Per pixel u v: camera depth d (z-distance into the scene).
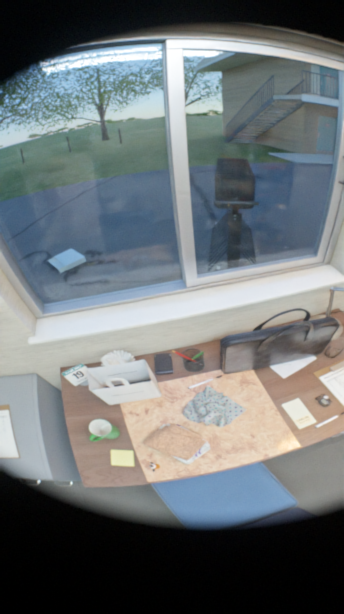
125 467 0.653
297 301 1.150
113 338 0.977
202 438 0.726
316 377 0.984
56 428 0.891
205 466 0.674
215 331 1.130
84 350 0.984
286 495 0.696
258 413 0.862
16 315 0.756
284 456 1.198
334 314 1.280
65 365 1.026
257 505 0.653
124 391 0.821
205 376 1.013
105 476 0.607
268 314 1.154
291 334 0.876
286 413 0.854
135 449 0.724
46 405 0.937
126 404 0.892
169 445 0.702
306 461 1.147
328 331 0.922
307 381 0.971
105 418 0.831
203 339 1.150
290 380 0.982
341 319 1.249
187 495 0.711
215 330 1.125
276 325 1.238
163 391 0.951
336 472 1.038
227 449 0.735
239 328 1.168
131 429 0.798
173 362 1.074
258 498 0.690
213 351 1.122
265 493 0.713
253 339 0.853
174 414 0.864
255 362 0.971
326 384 0.946
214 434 0.791
